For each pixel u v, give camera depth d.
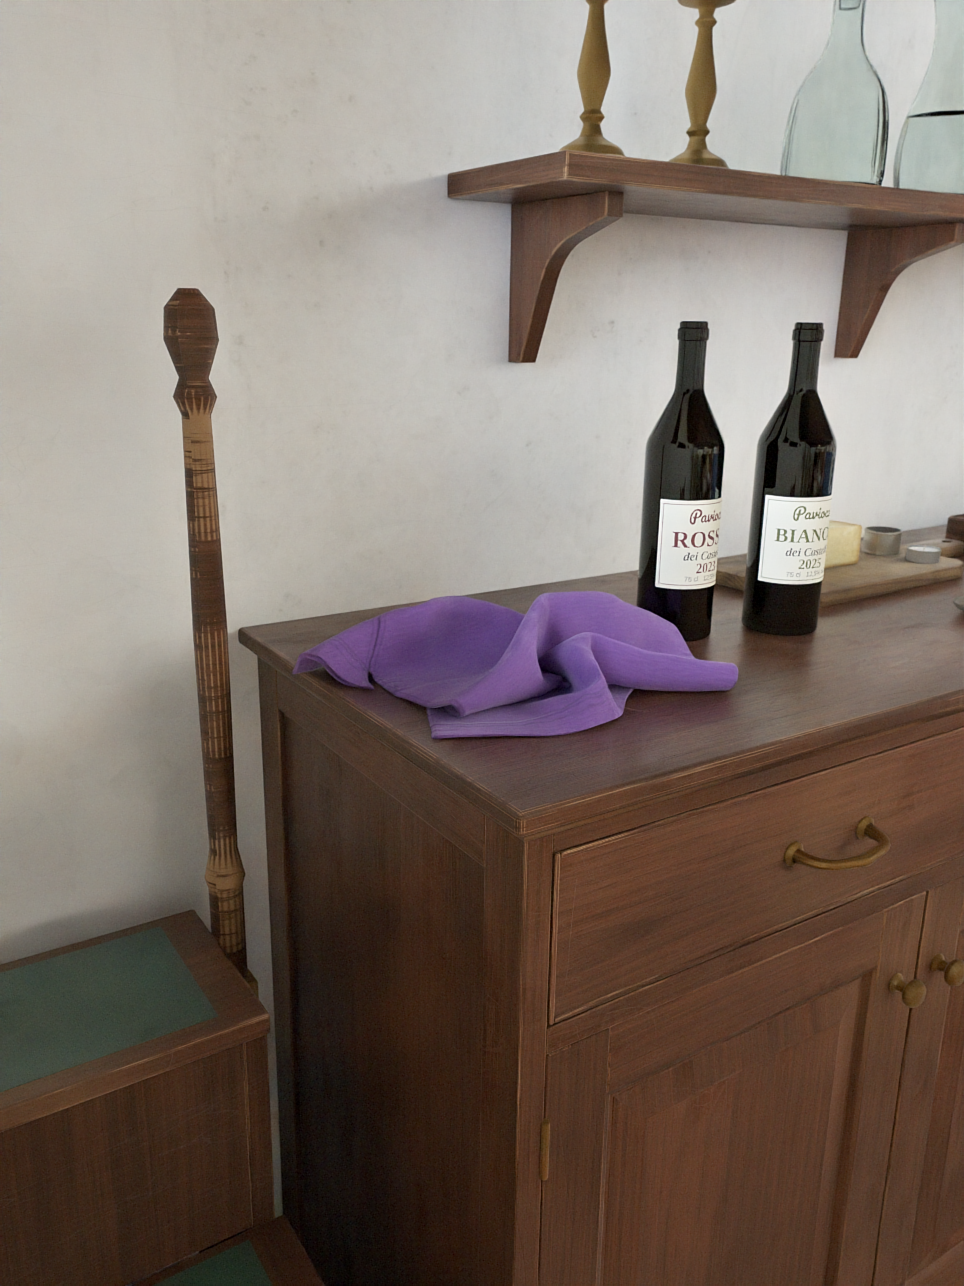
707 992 0.862
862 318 1.402
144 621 1.020
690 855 0.807
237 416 1.019
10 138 0.863
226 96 0.944
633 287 1.238
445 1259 0.930
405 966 0.913
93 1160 0.852
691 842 0.804
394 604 1.168
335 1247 1.170
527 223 1.102
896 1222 1.138
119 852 1.065
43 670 0.980
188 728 1.072
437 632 0.945
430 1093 0.907
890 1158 1.099
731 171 1.019
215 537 0.910
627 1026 0.817
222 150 0.953
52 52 0.864
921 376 1.563
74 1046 0.849
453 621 0.956
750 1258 0.999
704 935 0.841
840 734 0.836
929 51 1.404
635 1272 0.904
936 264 1.518
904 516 1.624
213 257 0.971
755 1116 0.945
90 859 1.050
